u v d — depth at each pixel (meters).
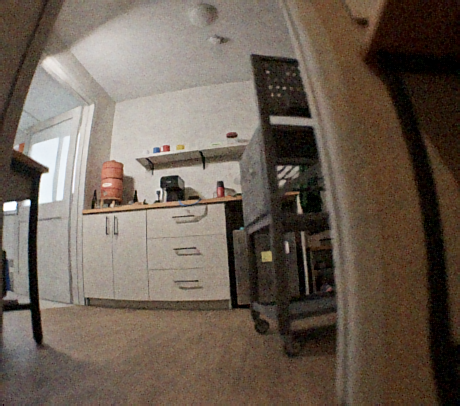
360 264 0.465
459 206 0.465
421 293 0.439
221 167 2.929
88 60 2.470
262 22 2.240
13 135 0.830
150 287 2.223
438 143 0.505
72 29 1.987
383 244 0.478
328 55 0.577
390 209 0.491
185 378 0.702
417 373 0.398
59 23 1.872
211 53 2.650
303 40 0.627
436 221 0.421
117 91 3.106
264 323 1.250
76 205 2.494
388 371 0.410
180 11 2.048
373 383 0.397
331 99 0.550
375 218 0.479
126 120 3.244
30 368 0.633
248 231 1.335
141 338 1.199
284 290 0.901
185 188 2.925
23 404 0.463
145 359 0.876
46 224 2.519
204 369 0.784
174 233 2.309
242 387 0.622
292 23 0.685
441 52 0.492
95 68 2.621
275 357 0.858
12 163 0.910
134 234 2.352
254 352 0.945
